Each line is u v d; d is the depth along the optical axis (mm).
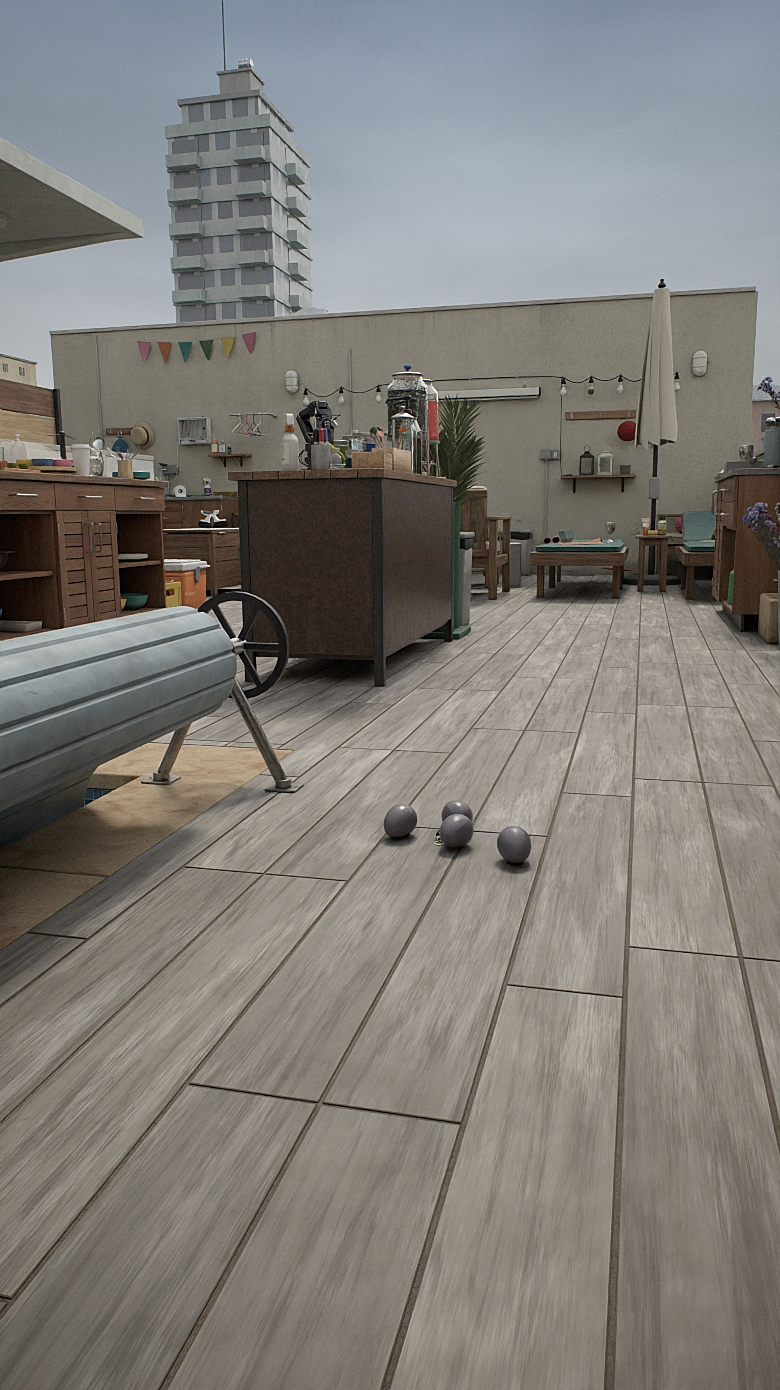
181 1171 899
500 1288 759
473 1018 1167
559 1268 779
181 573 5889
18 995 1234
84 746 1444
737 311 8890
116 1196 867
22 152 6131
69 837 1843
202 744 2587
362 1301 749
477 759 2401
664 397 7916
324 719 2890
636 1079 1038
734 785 2150
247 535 3454
